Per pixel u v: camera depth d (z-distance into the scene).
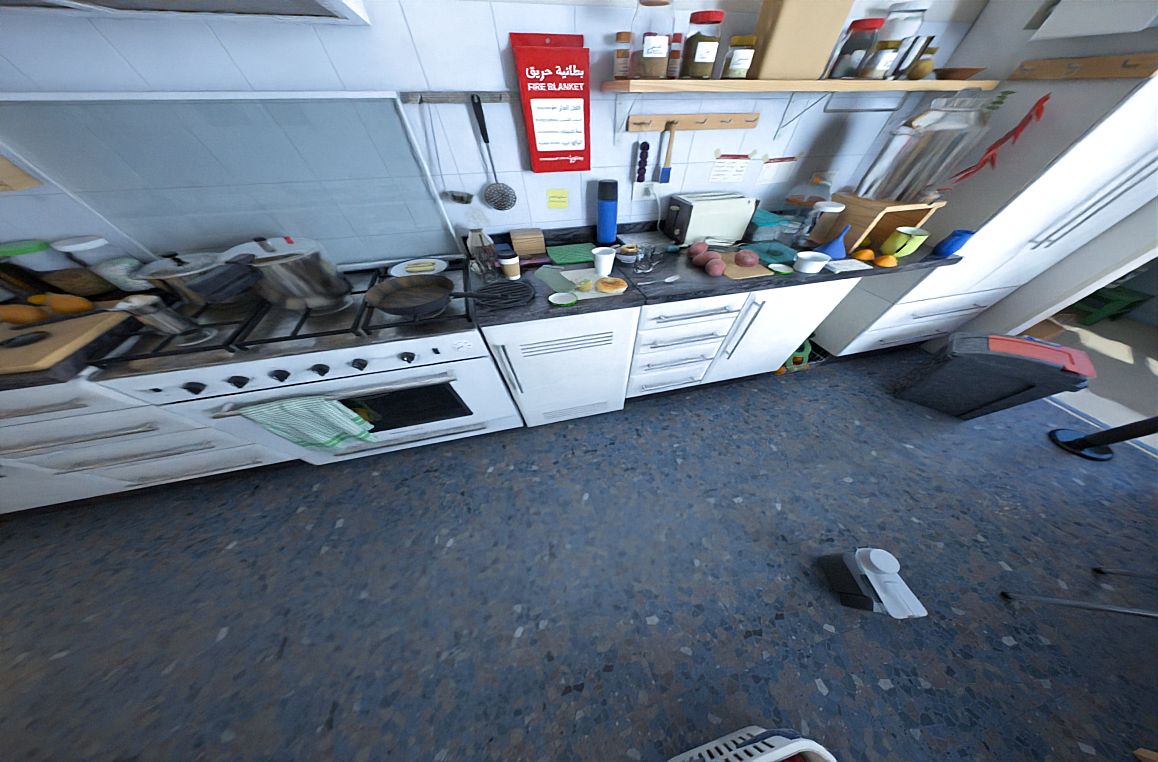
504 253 0.955
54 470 0.988
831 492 1.312
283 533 1.196
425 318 0.936
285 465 1.375
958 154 0.923
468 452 1.462
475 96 0.823
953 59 1.050
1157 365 1.908
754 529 1.202
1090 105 0.848
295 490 1.325
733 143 1.125
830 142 1.207
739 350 1.387
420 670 0.912
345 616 1.006
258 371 0.845
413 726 0.832
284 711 0.852
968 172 1.092
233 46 0.697
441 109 0.865
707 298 1.036
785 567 1.106
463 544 1.165
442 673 0.907
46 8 0.569
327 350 0.834
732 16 0.846
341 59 0.749
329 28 0.707
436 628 0.983
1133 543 1.161
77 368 0.741
